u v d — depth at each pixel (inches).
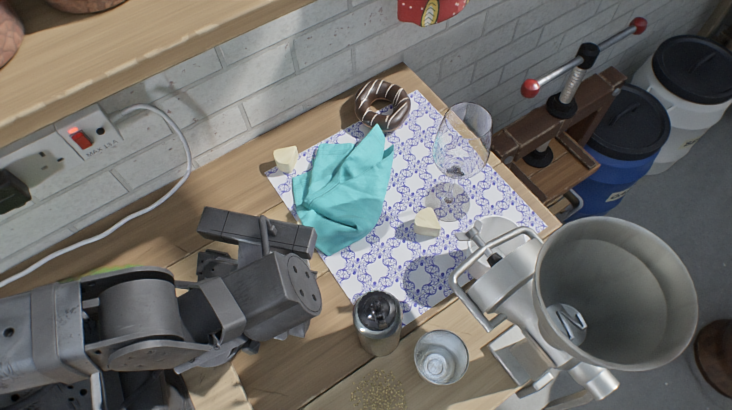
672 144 63.87
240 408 24.45
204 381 25.12
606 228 16.98
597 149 53.97
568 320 19.91
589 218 16.70
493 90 50.08
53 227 29.04
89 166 27.20
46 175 24.44
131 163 28.91
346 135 33.45
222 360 16.10
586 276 18.86
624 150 52.64
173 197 31.40
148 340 12.89
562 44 51.31
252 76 29.34
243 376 25.86
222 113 30.22
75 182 27.47
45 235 29.14
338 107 34.74
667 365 58.43
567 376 58.17
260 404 25.16
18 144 22.55
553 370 58.55
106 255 29.49
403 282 28.19
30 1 16.11
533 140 38.92
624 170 54.80
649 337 16.36
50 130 22.91
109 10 15.73
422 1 29.55
